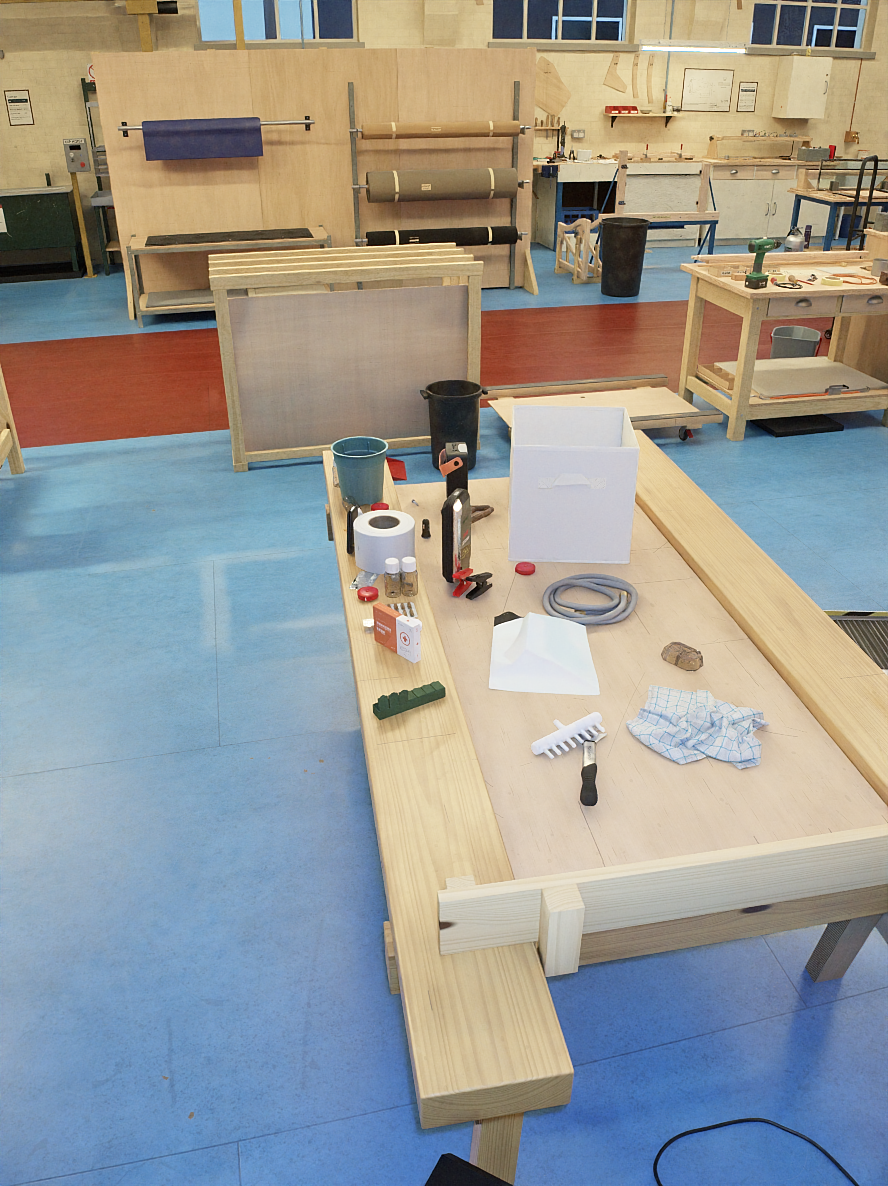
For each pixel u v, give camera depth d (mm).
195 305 7182
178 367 6181
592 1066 1850
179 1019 1944
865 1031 1906
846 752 1731
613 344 6636
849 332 5639
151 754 2707
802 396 4962
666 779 1677
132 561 3761
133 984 2019
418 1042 1190
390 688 1874
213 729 2810
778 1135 1717
